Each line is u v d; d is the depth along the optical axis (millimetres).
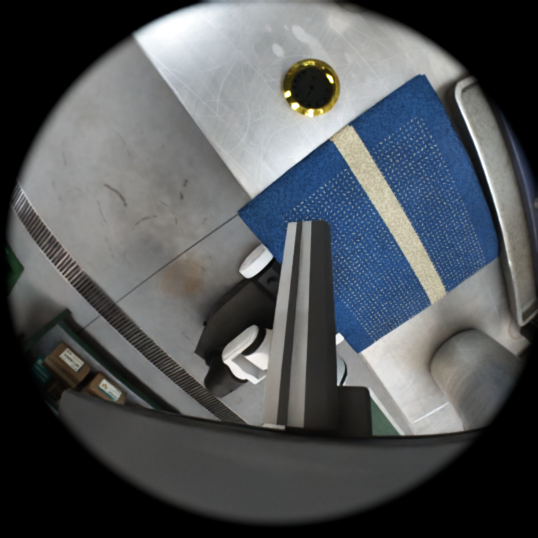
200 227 1095
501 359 233
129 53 822
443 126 202
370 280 255
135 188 1021
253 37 182
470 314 291
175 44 180
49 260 1113
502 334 309
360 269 251
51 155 940
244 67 191
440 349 302
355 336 278
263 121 207
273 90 198
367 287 259
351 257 246
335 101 195
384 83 198
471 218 235
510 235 249
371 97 203
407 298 266
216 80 193
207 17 172
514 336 313
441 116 199
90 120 907
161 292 1200
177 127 946
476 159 212
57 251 1184
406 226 237
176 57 184
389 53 189
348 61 191
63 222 1052
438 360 298
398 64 192
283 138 213
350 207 228
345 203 226
